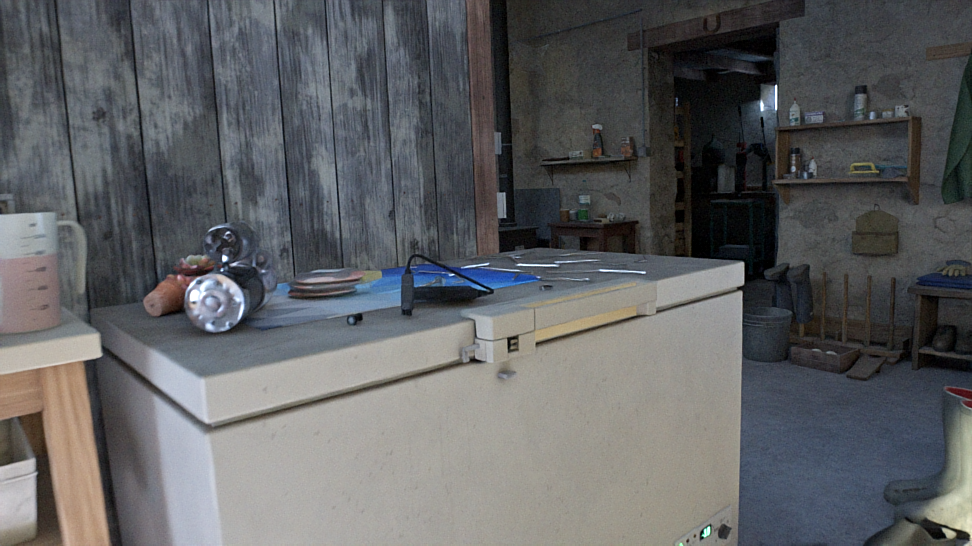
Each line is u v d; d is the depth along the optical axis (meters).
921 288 3.387
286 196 1.698
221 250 1.075
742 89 7.644
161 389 1.014
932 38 3.508
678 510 1.543
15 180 1.315
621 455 1.381
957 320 3.586
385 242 1.900
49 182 1.355
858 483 2.270
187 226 1.544
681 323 1.487
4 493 0.948
